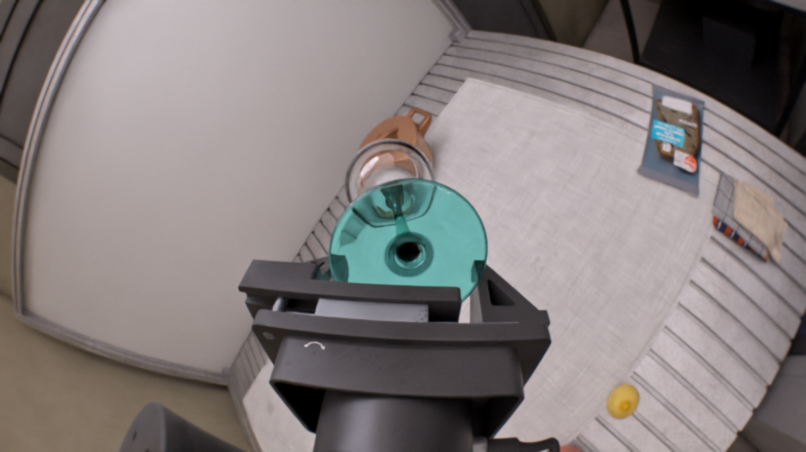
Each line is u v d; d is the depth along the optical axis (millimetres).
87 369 638
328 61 813
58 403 412
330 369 95
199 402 1002
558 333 511
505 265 625
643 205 478
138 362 823
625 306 448
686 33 888
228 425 1008
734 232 318
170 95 608
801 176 205
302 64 778
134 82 523
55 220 492
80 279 611
